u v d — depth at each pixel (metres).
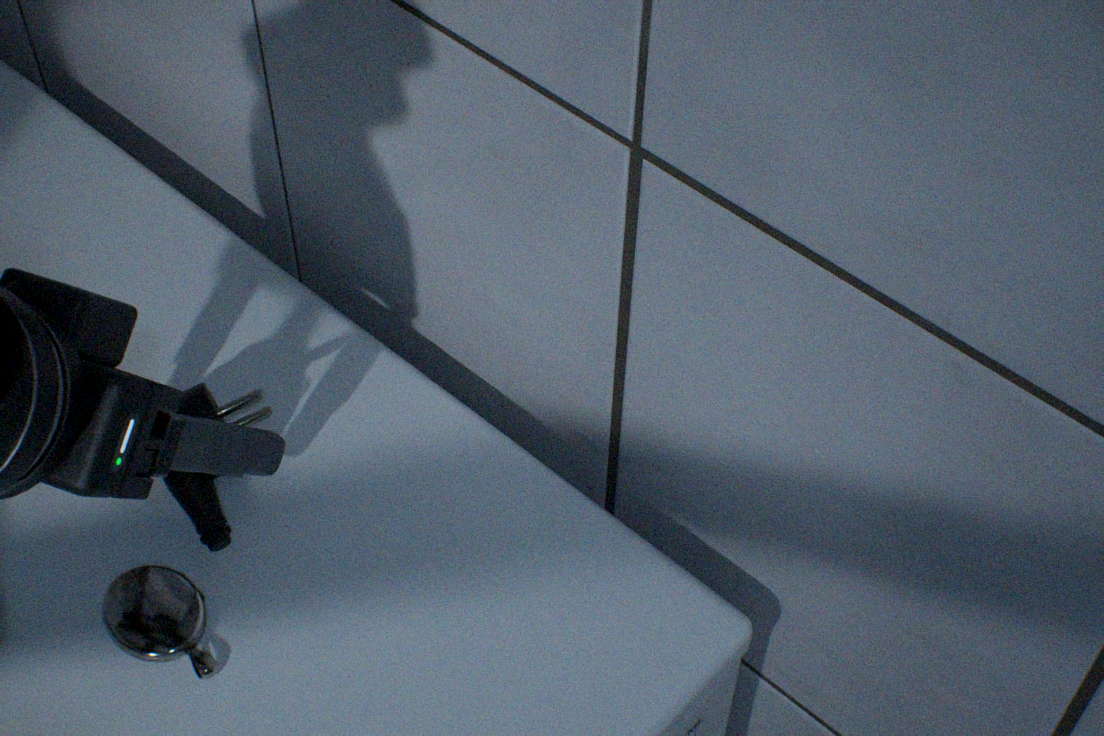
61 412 0.470
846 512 0.552
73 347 0.481
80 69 0.796
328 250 0.719
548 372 0.642
